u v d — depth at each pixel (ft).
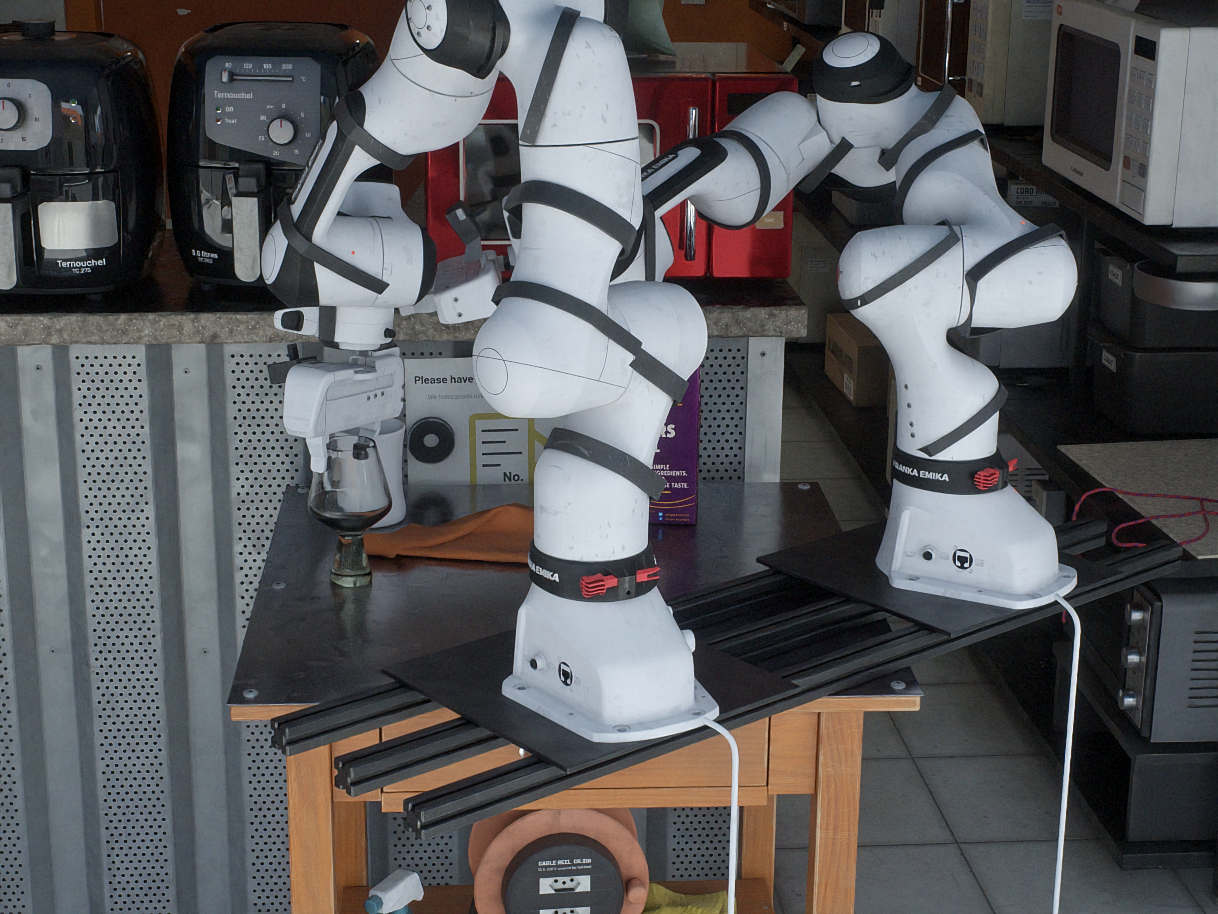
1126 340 12.175
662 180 7.906
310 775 7.176
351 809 9.274
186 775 9.661
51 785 9.645
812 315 20.357
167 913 9.889
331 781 7.228
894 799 11.820
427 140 6.950
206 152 8.934
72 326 8.789
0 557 9.185
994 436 7.685
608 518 6.538
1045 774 12.147
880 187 8.415
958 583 7.648
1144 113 10.137
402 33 6.785
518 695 6.672
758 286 9.430
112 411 9.166
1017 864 11.118
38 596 9.376
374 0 25.762
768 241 9.272
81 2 21.499
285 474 9.193
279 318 7.816
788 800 11.791
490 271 7.966
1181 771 10.715
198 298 9.079
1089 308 12.787
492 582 8.031
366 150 6.950
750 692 6.773
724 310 9.034
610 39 6.269
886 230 7.530
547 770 6.284
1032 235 7.474
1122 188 10.456
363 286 7.329
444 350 9.096
